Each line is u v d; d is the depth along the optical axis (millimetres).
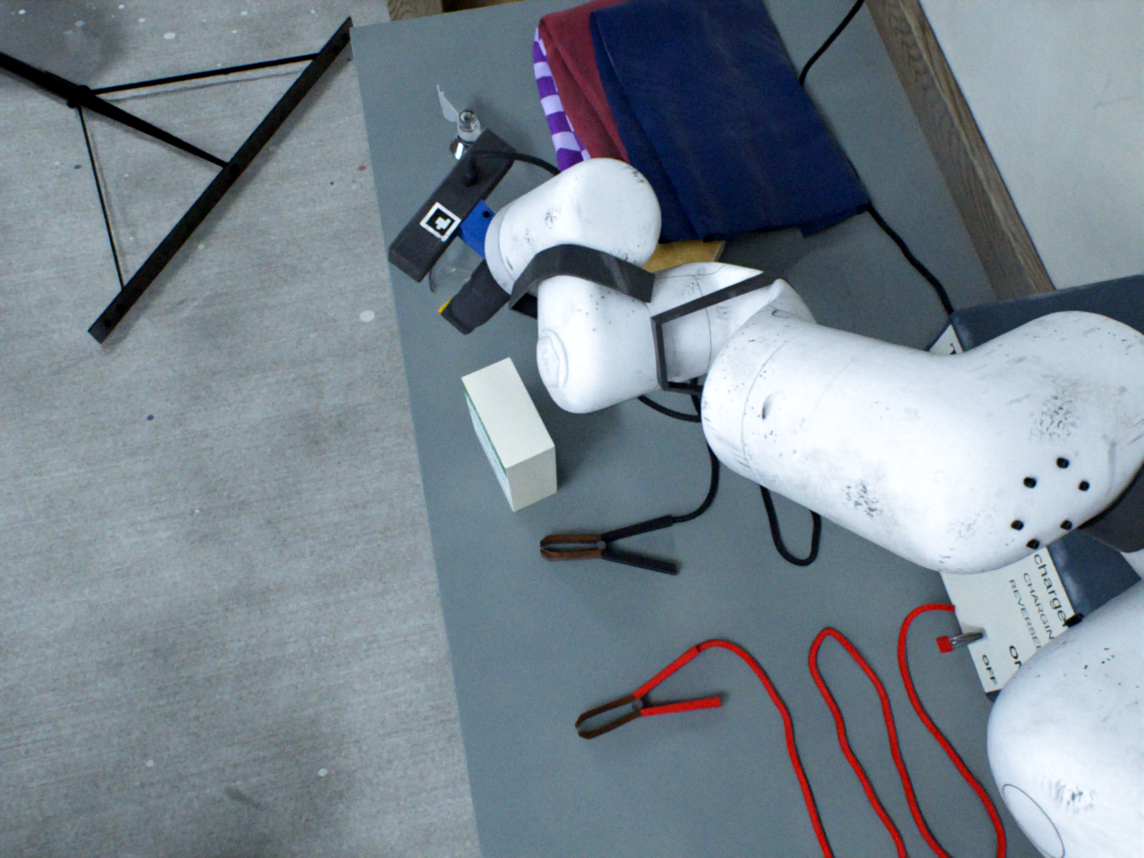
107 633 1580
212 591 1608
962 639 730
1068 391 343
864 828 734
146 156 1964
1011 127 880
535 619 796
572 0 1070
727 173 921
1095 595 605
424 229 657
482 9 1064
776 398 403
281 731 1519
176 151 1970
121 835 1460
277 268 1860
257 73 2052
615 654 785
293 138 1985
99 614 1592
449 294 919
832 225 952
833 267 933
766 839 730
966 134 923
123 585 1612
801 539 824
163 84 2039
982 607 730
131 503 1669
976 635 727
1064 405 340
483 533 825
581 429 864
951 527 334
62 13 2115
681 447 857
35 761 1501
